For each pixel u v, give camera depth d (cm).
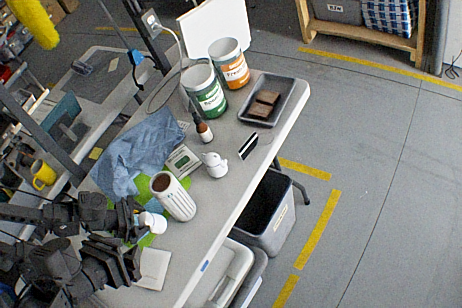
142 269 93.0
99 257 52.4
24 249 83.0
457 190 149.4
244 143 104.6
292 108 113.7
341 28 220.7
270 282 154.3
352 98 203.5
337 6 212.7
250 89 124.4
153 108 133.8
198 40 161.3
